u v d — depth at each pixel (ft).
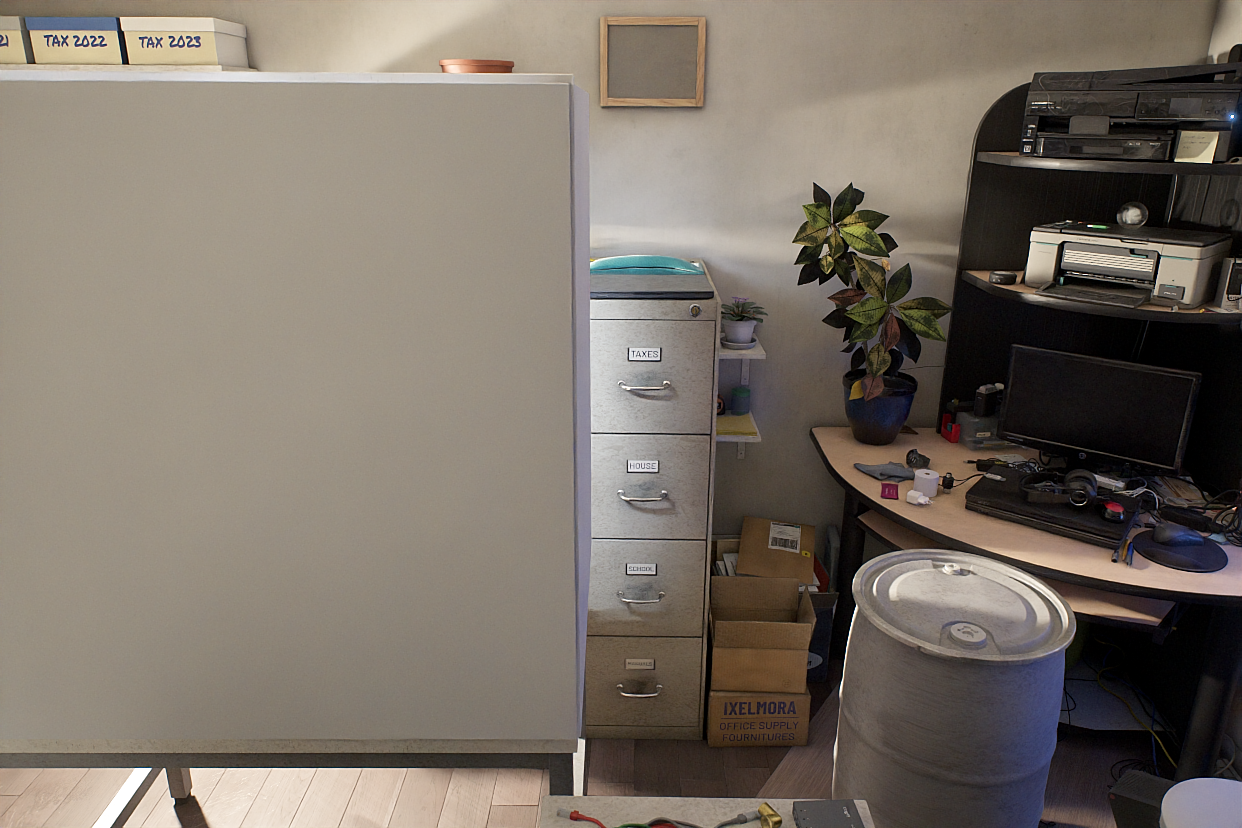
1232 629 6.851
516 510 4.463
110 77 4.164
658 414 7.484
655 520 7.800
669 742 8.508
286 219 3.993
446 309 4.130
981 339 9.274
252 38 8.688
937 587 6.523
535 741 4.939
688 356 7.317
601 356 7.328
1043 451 8.496
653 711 8.444
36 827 7.456
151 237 4.014
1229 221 7.876
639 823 4.556
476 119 3.861
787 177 9.039
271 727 4.872
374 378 4.235
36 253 4.034
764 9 8.540
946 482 8.069
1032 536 7.311
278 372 4.222
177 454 4.353
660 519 7.797
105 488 4.408
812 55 8.666
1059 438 8.379
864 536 9.319
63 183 3.935
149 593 4.599
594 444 7.579
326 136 3.879
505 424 4.315
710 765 8.212
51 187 3.941
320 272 4.071
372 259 4.053
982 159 8.535
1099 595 7.182
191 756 4.994
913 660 5.910
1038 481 7.863
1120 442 8.062
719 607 8.800
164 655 4.720
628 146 8.964
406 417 4.300
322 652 4.721
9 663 4.729
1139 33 8.561
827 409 9.832
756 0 8.516
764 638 8.073
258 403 4.271
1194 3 8.470
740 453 9.991
